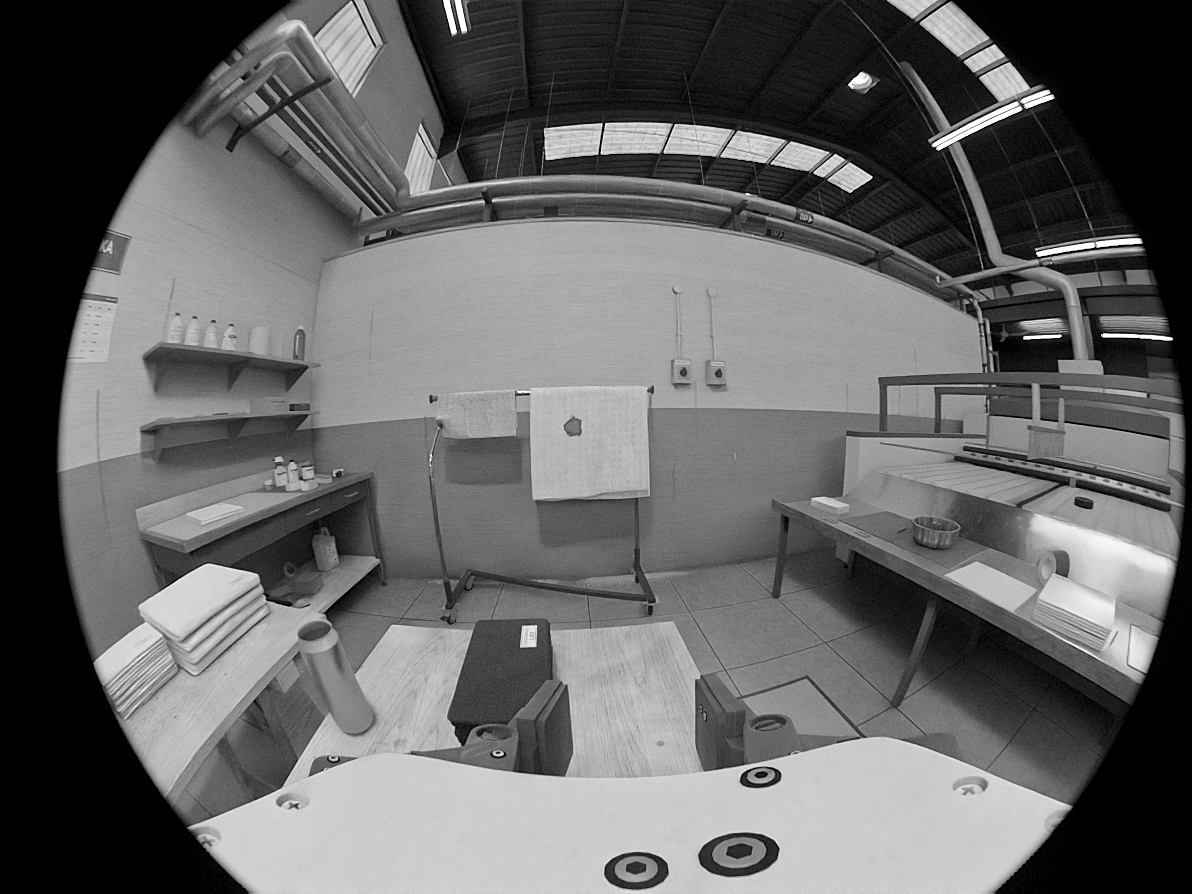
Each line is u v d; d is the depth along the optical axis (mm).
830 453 2765
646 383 2484
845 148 4357
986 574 786
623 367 2448
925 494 1629
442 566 1838
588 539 2574
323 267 1973
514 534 2497
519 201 2356
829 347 2644
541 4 1555
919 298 2740
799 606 1996
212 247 731
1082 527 549
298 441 1979
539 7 1605
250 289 1206
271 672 356
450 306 2221
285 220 1323
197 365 875
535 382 2382
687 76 3303
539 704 85
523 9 1576
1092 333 1854
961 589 752
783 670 1429
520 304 2293
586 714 438
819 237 2731
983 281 6673
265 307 1407
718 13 1799
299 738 379
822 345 2632
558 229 2246
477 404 1957
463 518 2432
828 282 2570
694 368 2515
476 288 2230
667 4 1711
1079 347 1151
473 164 4910
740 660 1561
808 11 1320
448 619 1836
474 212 2363
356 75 1234
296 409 1751
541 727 75
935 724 777
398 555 2393
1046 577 577
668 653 587
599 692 488
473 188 2044
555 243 2260
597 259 2318
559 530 2537
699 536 2687
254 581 485
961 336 2907
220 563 733
